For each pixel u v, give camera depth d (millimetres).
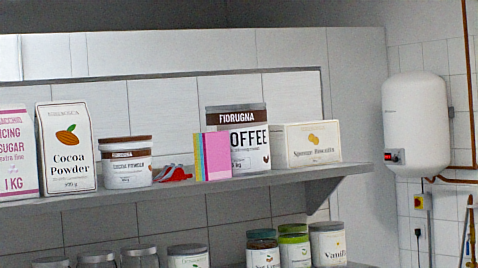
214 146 2102
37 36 4046
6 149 1893
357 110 5001
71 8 6015
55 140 1950
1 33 5760
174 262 2112
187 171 2279
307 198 2474
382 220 5093
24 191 1917
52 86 2108
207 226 2324
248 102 2391
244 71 2381
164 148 2261
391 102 4569
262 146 2184
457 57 4631
